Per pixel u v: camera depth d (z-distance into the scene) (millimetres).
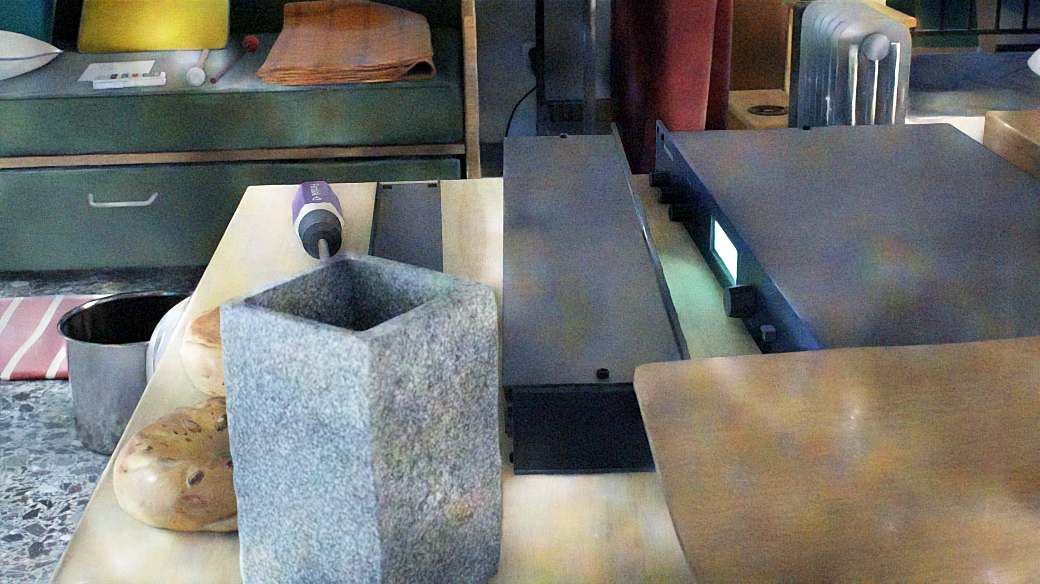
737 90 3789
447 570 481
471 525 487
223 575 520
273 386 453
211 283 827
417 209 952
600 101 3371
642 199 975
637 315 649
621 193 841
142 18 3407
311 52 3216
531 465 590
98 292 3042
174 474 536
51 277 3142
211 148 3014
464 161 3903
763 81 3788
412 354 444
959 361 573
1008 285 677
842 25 2483
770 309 689
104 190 3020
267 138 3004
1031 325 628
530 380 581
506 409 653
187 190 3028
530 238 762
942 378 565
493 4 3814
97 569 525
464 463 479
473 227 921
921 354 574
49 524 2079
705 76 3292
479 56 3861
